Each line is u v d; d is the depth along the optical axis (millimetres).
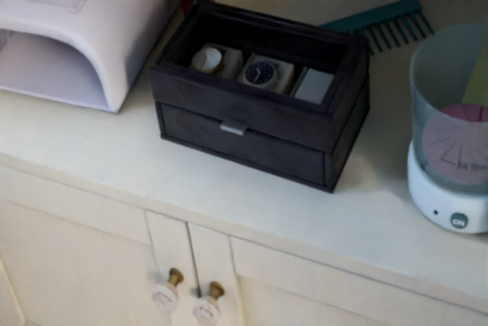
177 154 783
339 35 746
